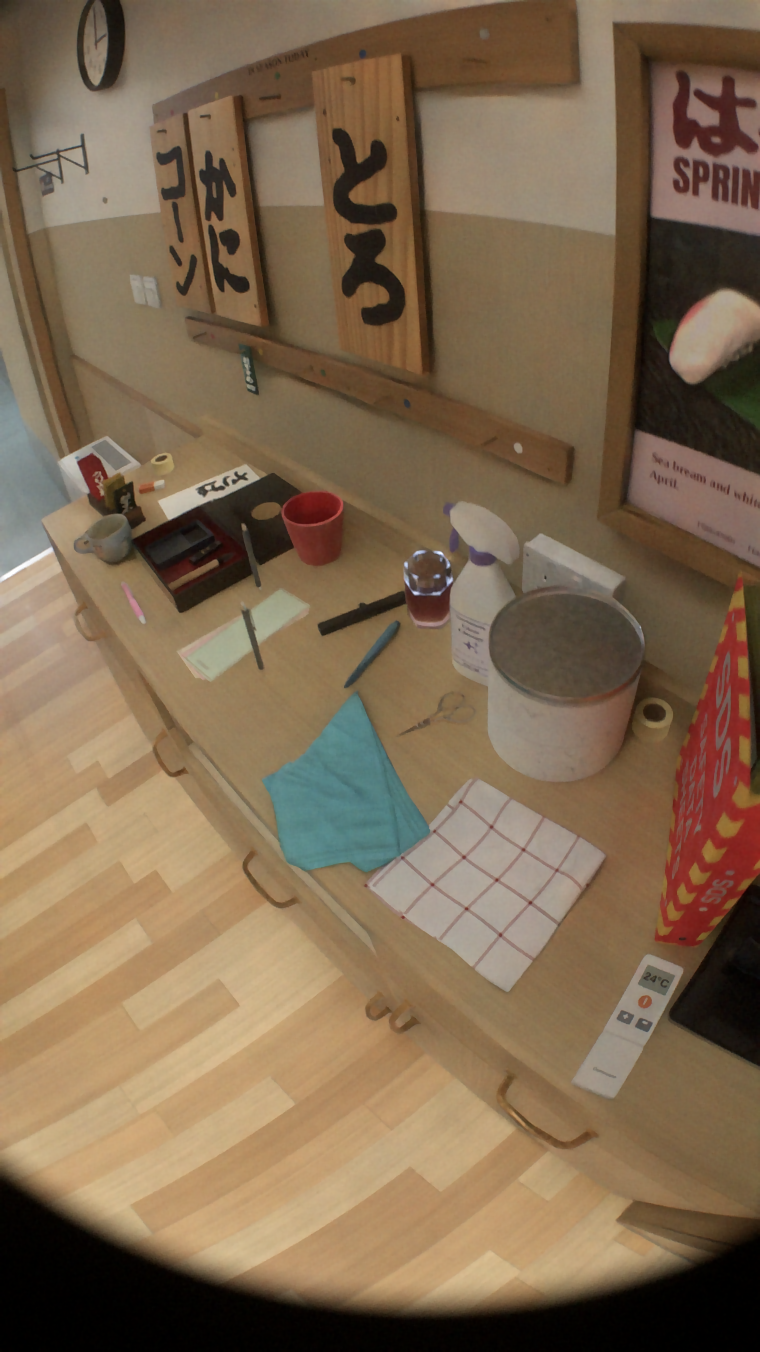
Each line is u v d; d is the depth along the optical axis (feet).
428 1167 3.204
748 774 1.399
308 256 3.190
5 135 5.533
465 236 2.406
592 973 1.939
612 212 1.897
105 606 3.593
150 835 5.506
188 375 5.109
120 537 3.805
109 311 5.985
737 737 1.593
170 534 3.983
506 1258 2.529
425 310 2.698
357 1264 2.516
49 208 6.260
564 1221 2.741
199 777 3.708
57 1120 3.179
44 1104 3.269
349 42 2.114
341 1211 2.895
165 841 5.463
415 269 2.554
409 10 1.881
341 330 3.118
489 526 2.520
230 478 4.613
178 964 4.513
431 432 3.199
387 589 3.573
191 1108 3.502
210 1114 3.481
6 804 5.672
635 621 2.528
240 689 3.067
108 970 4.395
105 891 5.007
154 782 5.982
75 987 4.219
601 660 2.417
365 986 3.629
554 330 2.352
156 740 3.873
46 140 5.426
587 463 2.571
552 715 2.322
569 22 1.495
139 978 4.373
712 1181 1.231
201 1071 3.772
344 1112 3.575
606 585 2.668
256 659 3.010
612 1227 2.635
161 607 3.560
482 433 2.860
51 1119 3.172
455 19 1.744
